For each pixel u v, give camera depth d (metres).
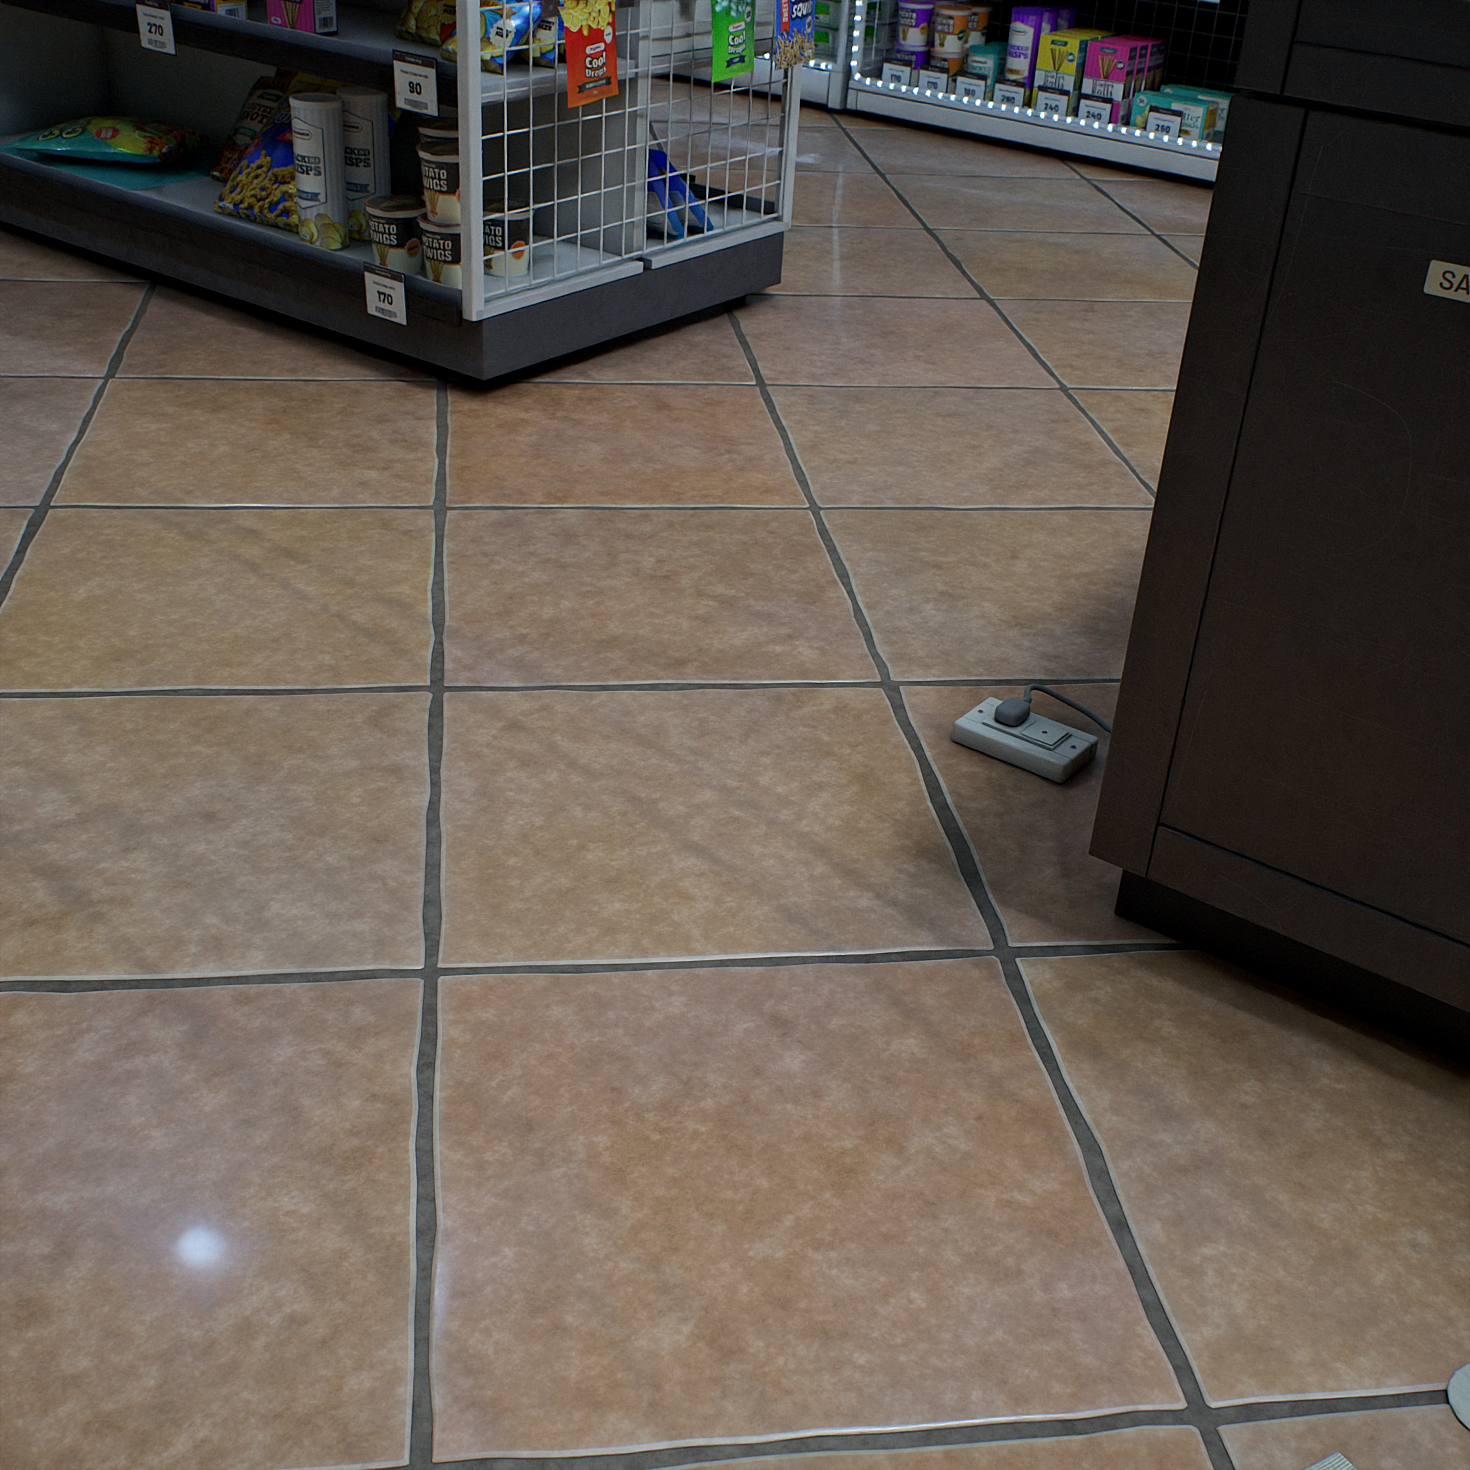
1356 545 1.180
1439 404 1.113
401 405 2.419
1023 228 3.449
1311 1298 1.133
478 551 2.028
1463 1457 1.034
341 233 2.568
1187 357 1.196
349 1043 1.289
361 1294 1.090
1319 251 1.122
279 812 1.544
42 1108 1.213
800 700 1.771
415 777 1.605
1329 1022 1.376
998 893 1.501
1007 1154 1.230
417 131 2.789
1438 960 1.254
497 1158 1.198
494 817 1.557
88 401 2.363
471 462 2.258
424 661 1.795
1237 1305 1.124
